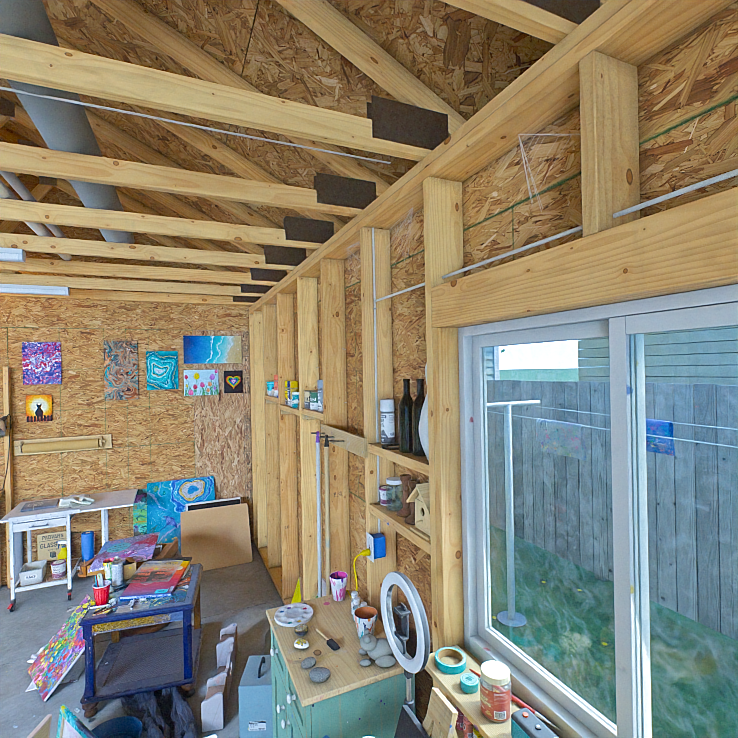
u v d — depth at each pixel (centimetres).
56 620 352.7
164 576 294.8
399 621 208.2
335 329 262.3
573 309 108.0
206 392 485.2
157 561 314.3
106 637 328.4
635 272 84.7
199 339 482.7
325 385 259.5
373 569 204.4
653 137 94.8
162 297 451.2
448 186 154.5
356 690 156.3
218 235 241.5
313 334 312.8
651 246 81.7
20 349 419.5
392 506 199.0
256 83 187.5
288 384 356.2
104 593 266.2
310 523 311.0
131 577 294.0
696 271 74.8
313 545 311.8
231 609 363.6
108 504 400.7
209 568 437.9
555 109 113.5
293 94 184.7
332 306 261.6
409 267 192.8
